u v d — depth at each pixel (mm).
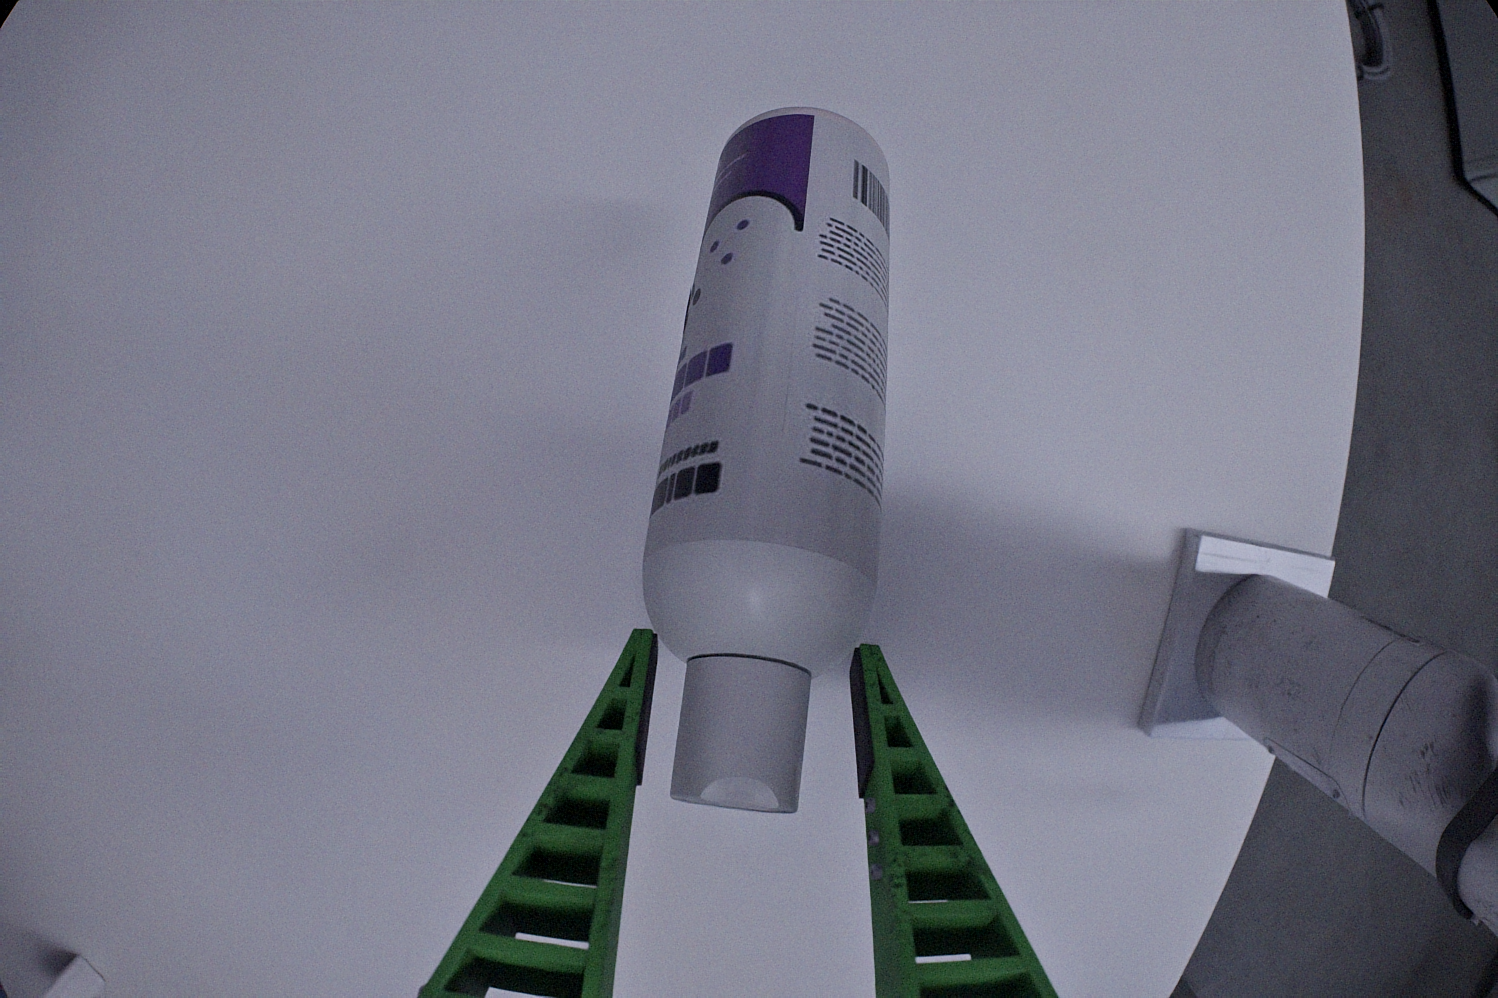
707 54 388
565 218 400
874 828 132
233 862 456
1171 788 460
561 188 398
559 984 105
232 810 449
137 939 471
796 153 196
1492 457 1229
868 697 152
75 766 444
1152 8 384
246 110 380
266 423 411
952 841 127
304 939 466
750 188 195
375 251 399
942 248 407
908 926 109
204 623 428
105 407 405
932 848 122
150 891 462
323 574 425
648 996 473
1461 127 1048
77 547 418
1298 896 1372
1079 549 433
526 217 400
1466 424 1215
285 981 473
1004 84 393
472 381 412
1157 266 410
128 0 356
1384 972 1457
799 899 462
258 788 446
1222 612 411
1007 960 103
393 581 427
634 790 139
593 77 388
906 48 389
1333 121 394
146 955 474
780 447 161
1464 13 916
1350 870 1372
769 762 151
